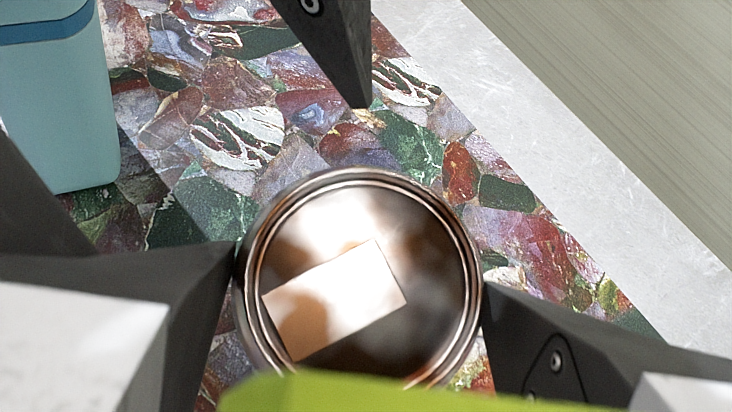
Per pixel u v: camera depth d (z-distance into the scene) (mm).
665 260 340
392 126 357
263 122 340
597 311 310
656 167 737
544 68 825
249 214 303
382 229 115
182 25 372
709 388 68
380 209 115
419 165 344
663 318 317
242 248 122
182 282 78
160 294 71
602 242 339
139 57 350
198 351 92
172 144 318
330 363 110
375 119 358
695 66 652
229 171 316
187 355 81
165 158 312
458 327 113
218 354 259
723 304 330
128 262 85
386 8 424
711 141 667
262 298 110
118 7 370
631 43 705
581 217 347
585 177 366
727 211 681
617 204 358
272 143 332
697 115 670
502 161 358
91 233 280
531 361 99
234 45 371
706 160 680
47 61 216
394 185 117
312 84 365
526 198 345
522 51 847
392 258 114
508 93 397
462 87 392
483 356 283
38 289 62
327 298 111
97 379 51
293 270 112
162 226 289
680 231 356
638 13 684
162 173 307
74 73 225
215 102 341
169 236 287
